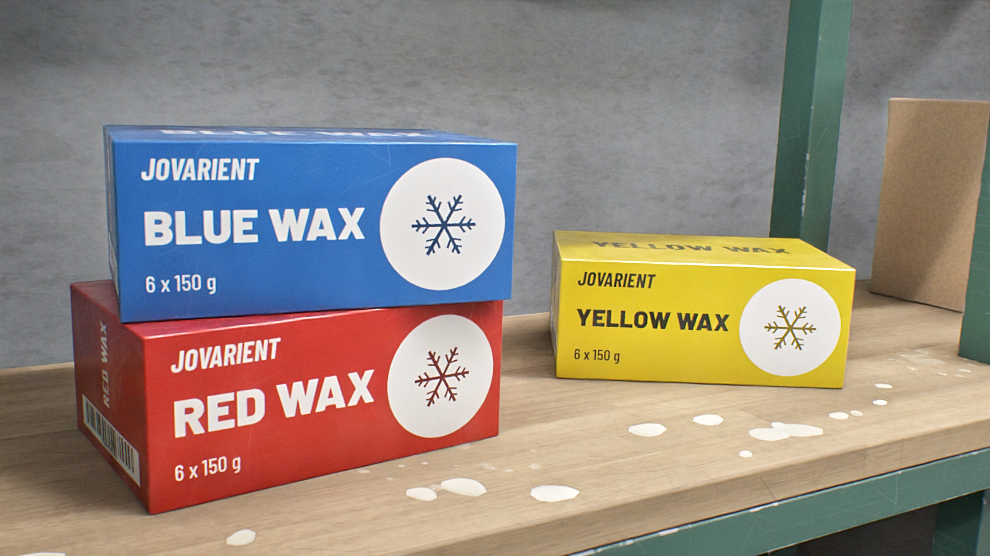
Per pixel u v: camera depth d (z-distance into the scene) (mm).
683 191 1036
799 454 549
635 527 486
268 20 783
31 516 441
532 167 935
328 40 811
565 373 675
